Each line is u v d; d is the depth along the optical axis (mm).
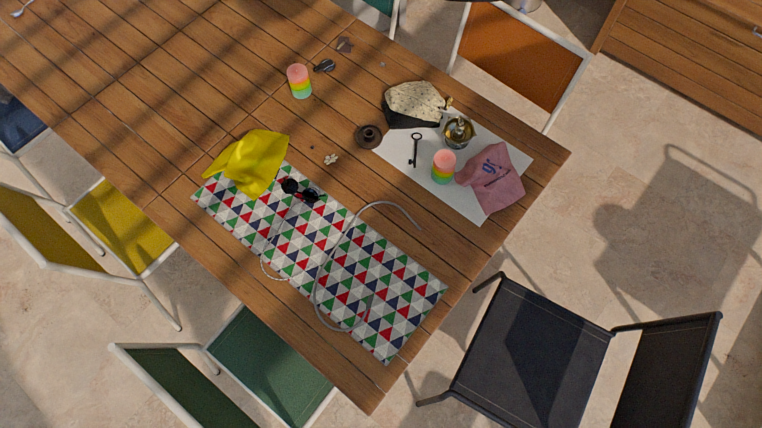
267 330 1633
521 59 1762
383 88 1666
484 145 1569
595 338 1617
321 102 1644
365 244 1431
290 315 1347
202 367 2010
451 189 1504
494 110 1625
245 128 1603
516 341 1610
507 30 1728
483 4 1729
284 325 1336
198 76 1712
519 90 1850
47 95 1681
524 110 2529
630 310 2095
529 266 2180
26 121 1991
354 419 1925
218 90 1675
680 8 2200
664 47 2386
